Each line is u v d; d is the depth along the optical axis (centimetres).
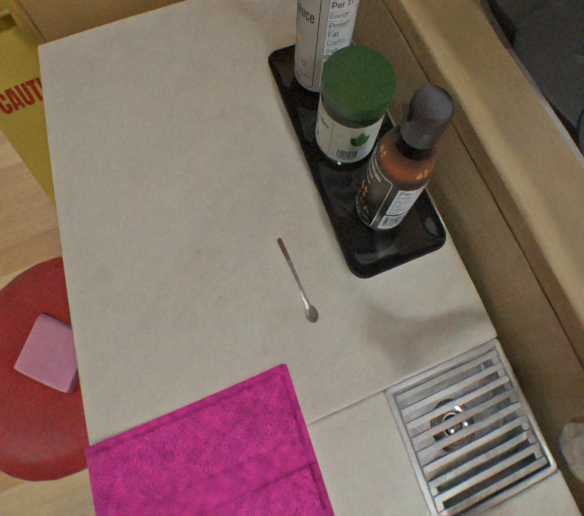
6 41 75.0
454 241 42.6
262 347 36.9
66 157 43.5
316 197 42.1
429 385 36.1
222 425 34.2
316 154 43.4
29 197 121.7
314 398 35.4
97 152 43.8
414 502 32.7
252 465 33.2
